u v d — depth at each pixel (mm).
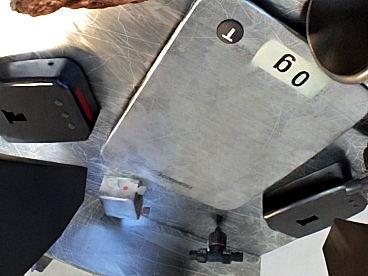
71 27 248
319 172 310
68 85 253
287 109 243
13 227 54
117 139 305
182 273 414
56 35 255
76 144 354
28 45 268
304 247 708
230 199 345
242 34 204
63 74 255
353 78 160
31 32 257
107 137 335
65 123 279
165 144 298
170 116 271
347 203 295
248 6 192
